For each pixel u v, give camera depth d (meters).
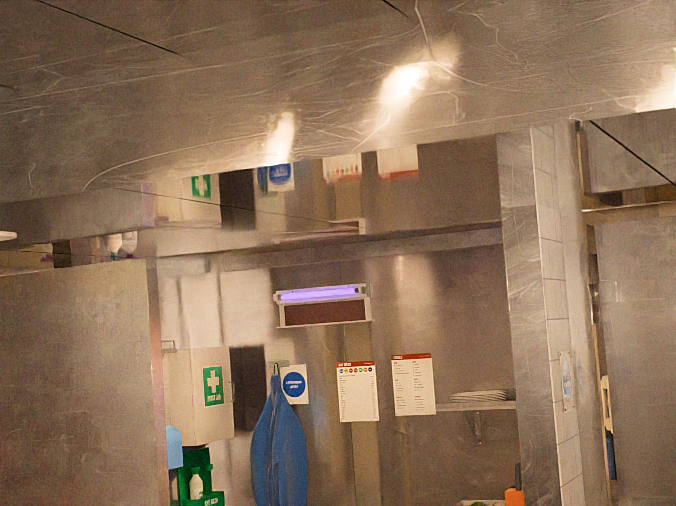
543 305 2.808
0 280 3.430
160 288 5.329
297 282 5.672
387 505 5.422
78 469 3.217
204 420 5.317
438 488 5.320
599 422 2.985
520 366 2.826
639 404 2.998
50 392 3.292
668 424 2.953
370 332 5.496
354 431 5.509
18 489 3.359
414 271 5.415
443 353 5.337
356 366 5.517
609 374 3.047
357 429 5.503
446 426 5.316
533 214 2.828
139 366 3.093
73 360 3.241
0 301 3.427
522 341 2.826
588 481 2.991
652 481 2.974
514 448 5.177
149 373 3.071
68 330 3.256
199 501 5.301
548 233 2.906
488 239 5.223
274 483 5.565
